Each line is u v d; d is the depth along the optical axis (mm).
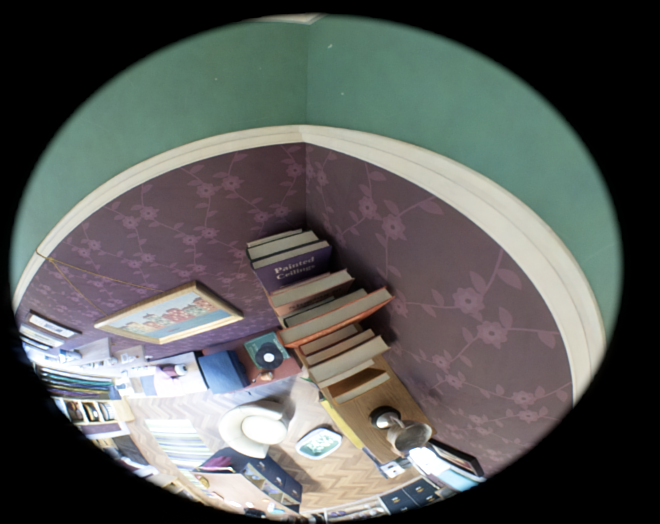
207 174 251
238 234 429
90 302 258
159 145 147
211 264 474
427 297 201
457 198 102
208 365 1035
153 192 214
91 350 335
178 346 963
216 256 457
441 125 77
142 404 1016
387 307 306
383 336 369
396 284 255
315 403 1553
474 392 130
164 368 910
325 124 197
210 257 448
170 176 211
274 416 1066
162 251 338
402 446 142
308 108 197
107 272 261
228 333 1131
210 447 844
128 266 300
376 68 58
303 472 715
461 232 124
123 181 146
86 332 307
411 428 192
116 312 372
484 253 109
